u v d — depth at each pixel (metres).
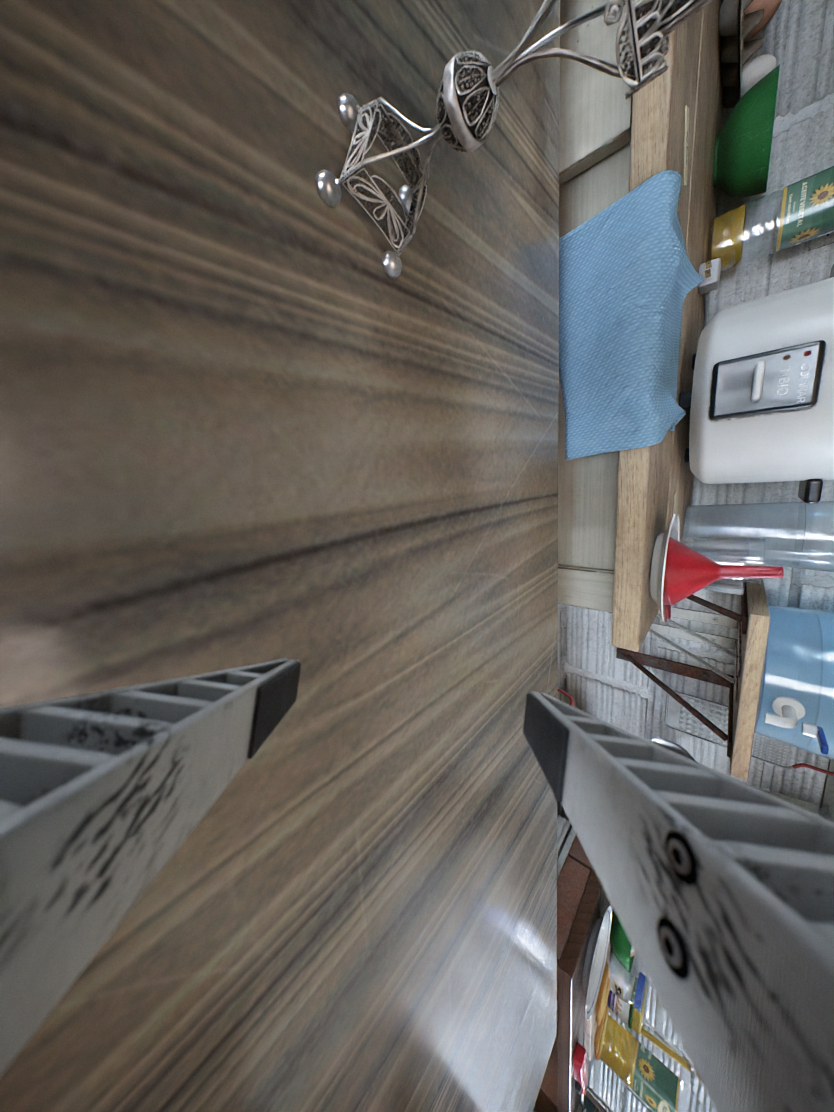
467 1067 0.321
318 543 0.160
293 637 0.155
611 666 0.933
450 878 0.272
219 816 0.137
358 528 0.177
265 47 0.127
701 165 0.453
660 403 0.348
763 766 0.757
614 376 0.349
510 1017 0.393
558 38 0.293
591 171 0.368
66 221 0.094
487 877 0.320
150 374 0.110
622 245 0.326
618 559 0.393
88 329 0.099
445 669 0.244
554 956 0.507
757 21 0.488
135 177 0.104
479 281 0.237
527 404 0.304
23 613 0.094
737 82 0.526
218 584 0.130
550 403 0.340
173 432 0.116
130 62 0.101
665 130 0.299
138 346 0.107
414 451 0.203
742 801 0.053
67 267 0.095
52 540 0.097
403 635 0.208
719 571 0.390
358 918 0.199
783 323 0.392
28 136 0.088
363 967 0.206
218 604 0.130
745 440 0.431
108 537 0.106
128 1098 0.122
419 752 0.229
